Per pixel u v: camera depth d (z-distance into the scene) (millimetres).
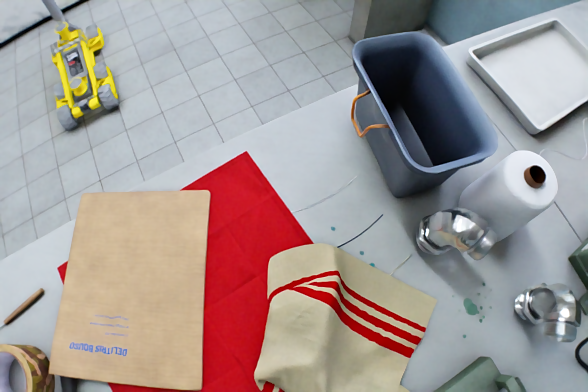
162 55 1796
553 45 653
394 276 463
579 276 455
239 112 1641
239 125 1612
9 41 1904
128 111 1648
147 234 476
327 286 420
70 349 397
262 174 518
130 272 454
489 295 451
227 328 433
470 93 414
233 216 493
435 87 462
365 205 502
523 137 555
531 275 461
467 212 391
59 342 397
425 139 526
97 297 438
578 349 384
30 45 1884
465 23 1650
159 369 406
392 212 499
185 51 1804
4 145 1578
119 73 1751
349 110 566
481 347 423
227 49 1806
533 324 432
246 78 1724
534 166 372
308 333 393
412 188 466
